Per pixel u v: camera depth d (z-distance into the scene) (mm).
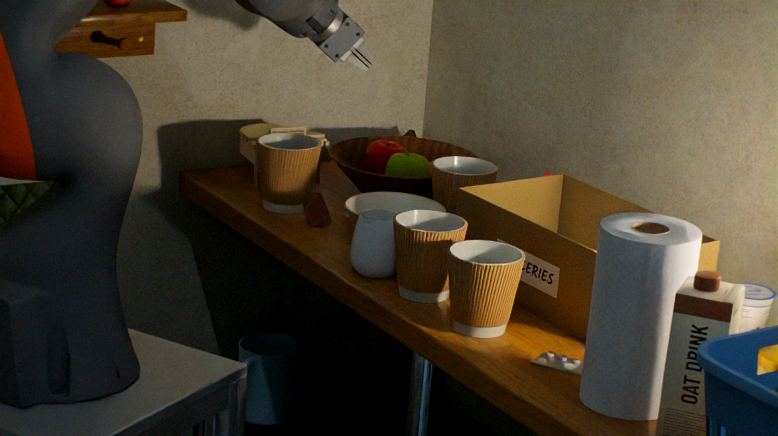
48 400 2340
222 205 2935
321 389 3289
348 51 2794
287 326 3285
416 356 2511
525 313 2534
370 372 3413
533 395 2258
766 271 2547
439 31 3219
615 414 2204
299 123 3165
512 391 2271
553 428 2201
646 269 2141
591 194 2700
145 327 3134
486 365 2342
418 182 2884
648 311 2157
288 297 3266
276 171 2855
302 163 2851
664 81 2700
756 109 2531
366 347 3390
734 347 1915
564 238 2455
